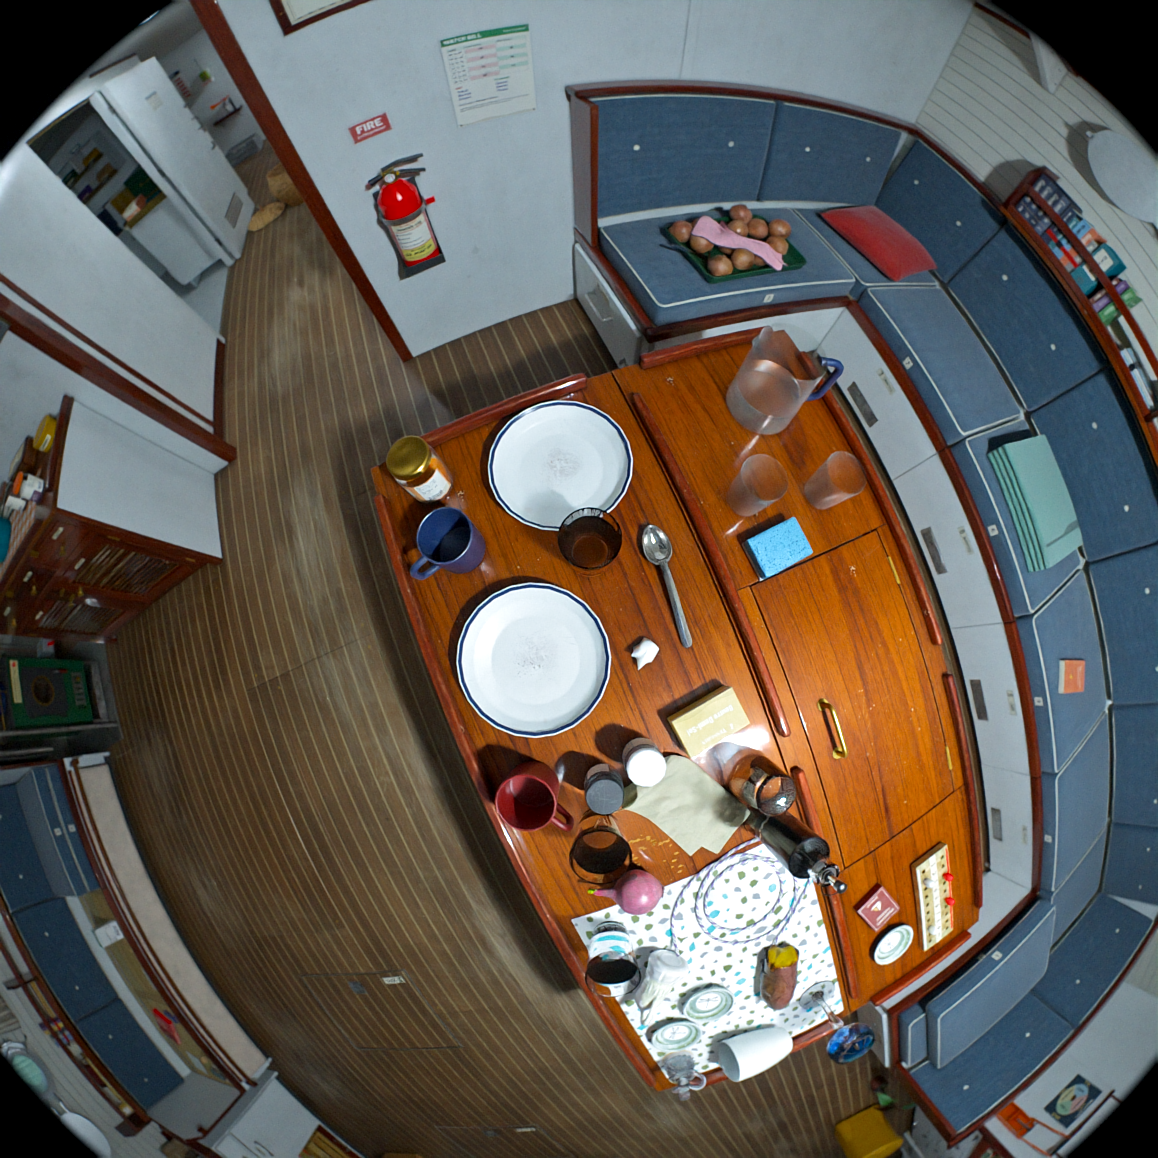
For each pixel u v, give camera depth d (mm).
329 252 1625
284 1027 1211
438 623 664
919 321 1027
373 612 1416
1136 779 683
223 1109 604
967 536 1100
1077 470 846
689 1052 562
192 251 1404
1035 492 856
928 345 1016
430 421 1485
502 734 645
